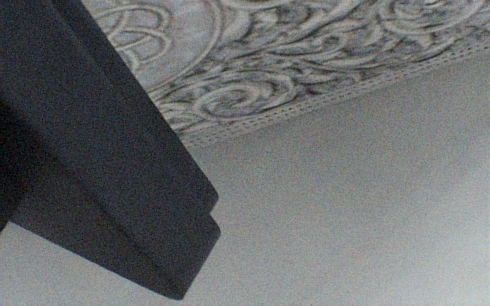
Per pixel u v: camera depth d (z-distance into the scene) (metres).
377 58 0.098
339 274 0.104
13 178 0.056
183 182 0.056
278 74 0.097
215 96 0.099
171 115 0.101
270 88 0.100
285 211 0.108
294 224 0.107
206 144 0.111
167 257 0.057
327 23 0.088
